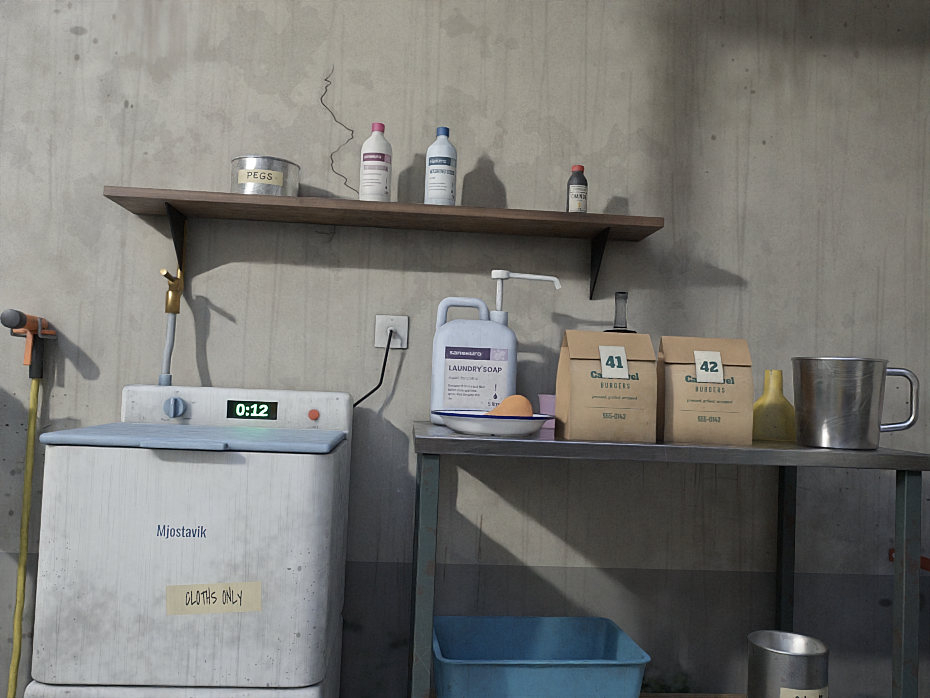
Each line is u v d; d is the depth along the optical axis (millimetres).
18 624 1840
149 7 1974
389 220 1895
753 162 2070
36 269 1930
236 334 1959
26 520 1864
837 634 2038
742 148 2069
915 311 2086
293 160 1985
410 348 1988
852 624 2042
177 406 1785
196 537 1408
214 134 1974
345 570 1956
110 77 1961
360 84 2004
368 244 1990
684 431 1557
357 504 1964
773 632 1797
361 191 1872
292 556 1419
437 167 1873
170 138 1965
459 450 1427
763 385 2049
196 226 1962
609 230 1906
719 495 2030
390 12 2017
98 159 1951
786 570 1966
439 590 1970
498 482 1991
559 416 1594
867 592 2048
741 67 2078
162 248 1954
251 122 1981
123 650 1392
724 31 2078
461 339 1784
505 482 1992
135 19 1970
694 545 2020
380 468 1971
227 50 1984
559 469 2003
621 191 2042
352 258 1986
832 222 2079
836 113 2091
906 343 2081
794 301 2064
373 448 1972
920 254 2093
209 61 1980
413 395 1984
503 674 1535
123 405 1798
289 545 1419
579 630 1830
